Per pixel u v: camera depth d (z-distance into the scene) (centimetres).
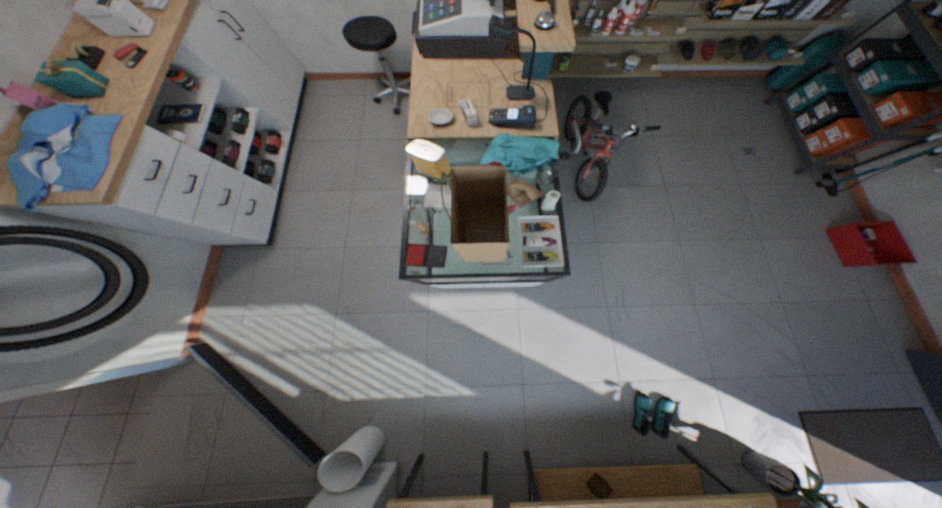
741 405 165.4
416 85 119.8
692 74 240.6
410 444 156.9
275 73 192.8
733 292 185.9
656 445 158.5
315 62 220.4
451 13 108.7
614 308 181.6
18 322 108.3
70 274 122.1
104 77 118.8
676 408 164.4
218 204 149.0
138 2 135.6
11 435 155.5
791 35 205.8
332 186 205.7
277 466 152.9
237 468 152.4
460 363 170.2
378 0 176.2
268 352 170.5
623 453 157.1
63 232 112.8
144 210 117.0
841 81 196.6
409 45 207.7
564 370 169.8
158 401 161.6
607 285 186.1
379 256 190.0
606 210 203.0
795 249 195.9
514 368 169.8
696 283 187.4
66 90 113.3
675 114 230.5
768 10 171.2
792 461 157.1
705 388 167.9
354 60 219.4
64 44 121.6
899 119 161.5
